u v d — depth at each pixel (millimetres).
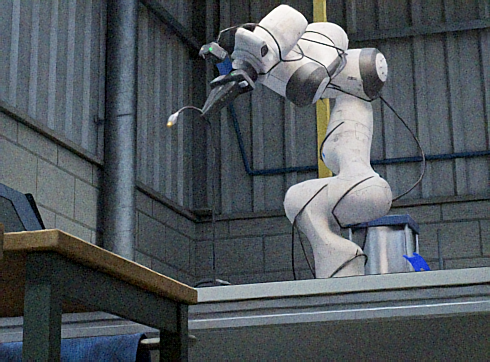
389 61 7775
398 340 2473
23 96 5765
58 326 1413
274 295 1933
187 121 7845
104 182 6431
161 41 7485
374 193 3082
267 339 2407
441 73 7684
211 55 2794
